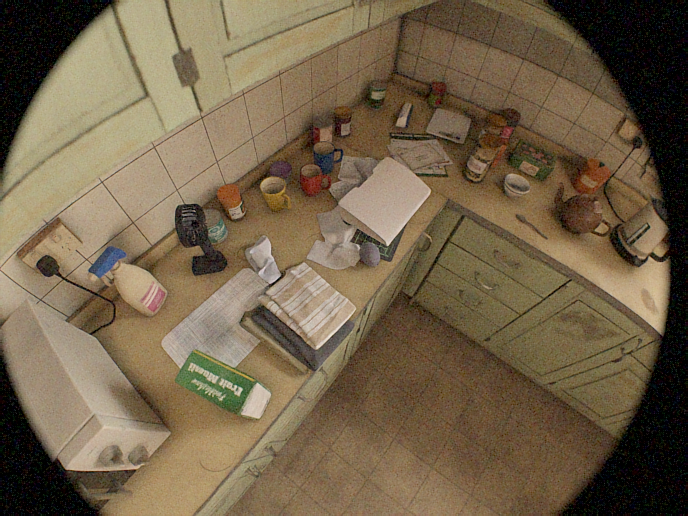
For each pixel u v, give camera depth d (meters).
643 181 1.002
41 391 0.436
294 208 1.013
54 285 0.657
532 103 1.142
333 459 1.376
